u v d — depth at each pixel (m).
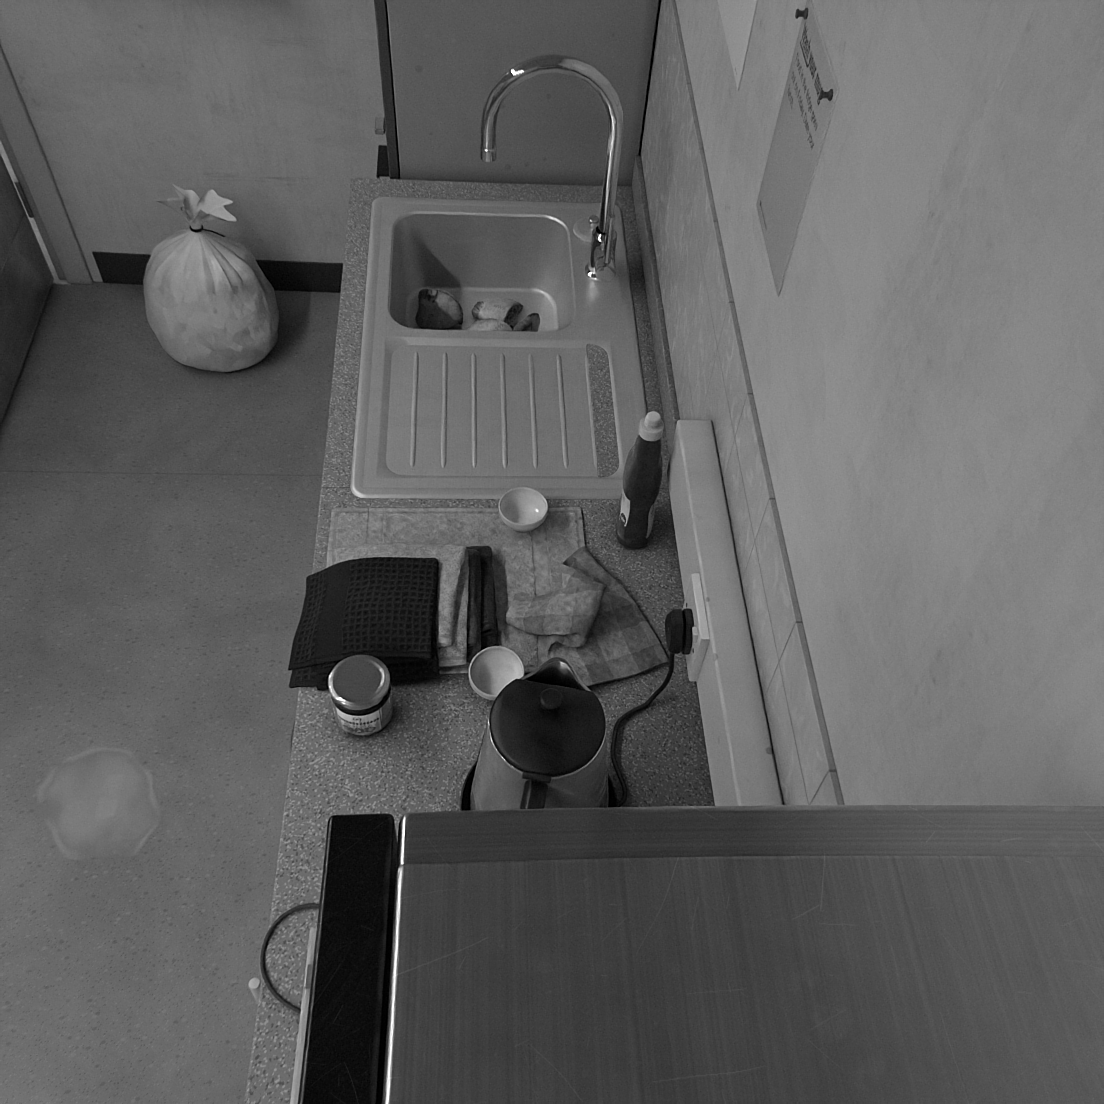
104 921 2.073
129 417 2.828
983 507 0.663
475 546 1.476
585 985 0.448
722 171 1.357
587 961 0.454
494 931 0.459
